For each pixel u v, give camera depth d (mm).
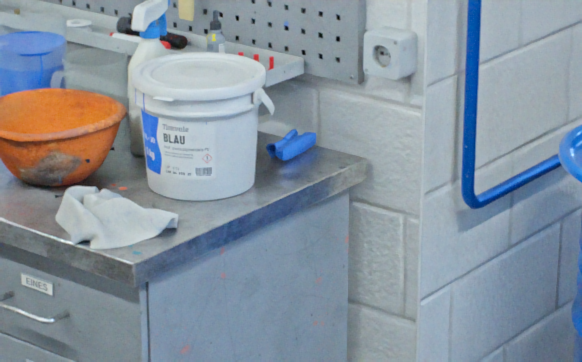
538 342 3402
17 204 2735
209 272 2688
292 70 2949
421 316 3010
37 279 2709
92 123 2910
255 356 2839
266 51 3018
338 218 2947
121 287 2589
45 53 3026
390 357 3071
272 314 2851
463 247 3076
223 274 2718
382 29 2847
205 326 2711
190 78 2737
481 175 3071
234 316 2767
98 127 2739
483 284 3167
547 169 3179
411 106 2886
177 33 3144
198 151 2710
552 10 3148
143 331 2593
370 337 3088
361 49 2899
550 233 3340
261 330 2836
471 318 3159
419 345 3026
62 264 2662
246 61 2815
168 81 2722
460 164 3003
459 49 2915
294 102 3046
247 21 3031
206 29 3131
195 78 2735
